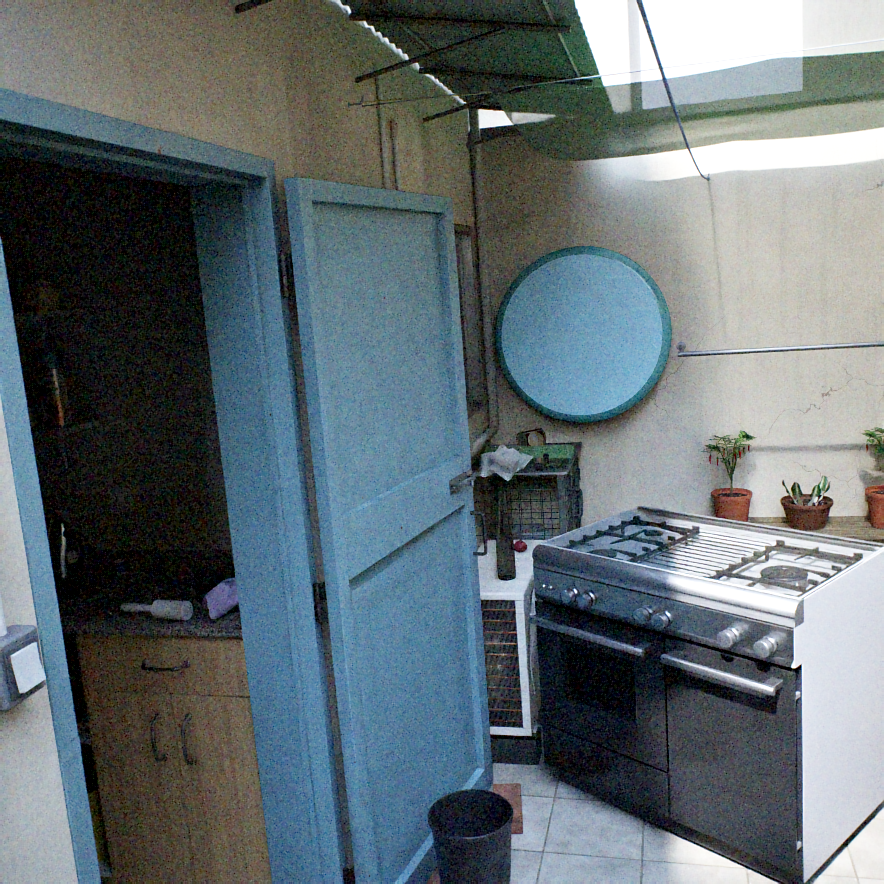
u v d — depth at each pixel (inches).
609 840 111.57
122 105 59.85
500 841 96.33
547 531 168.68
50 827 50.89
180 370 112.08
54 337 115.41
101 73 57.72
